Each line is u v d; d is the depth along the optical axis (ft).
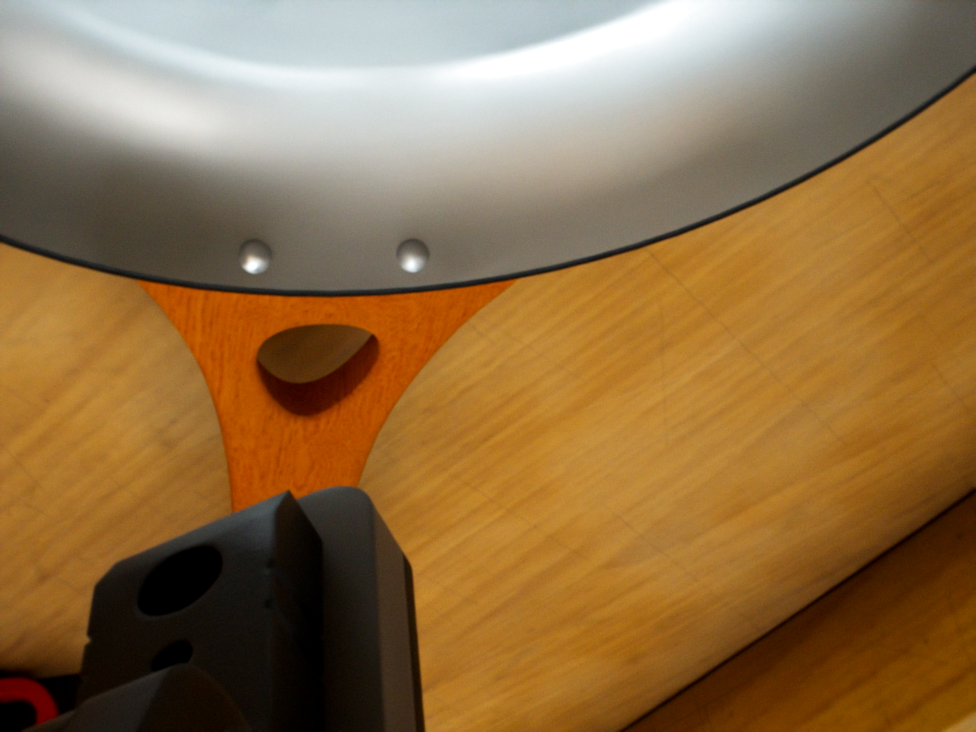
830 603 1.516
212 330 0.966
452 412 1.213
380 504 1.286
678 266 1.134
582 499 1.332
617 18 0.942
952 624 1.410
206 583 0.379
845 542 1.464
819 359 1.246
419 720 0.369
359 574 0.387
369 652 0.363
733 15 0.942
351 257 0.958
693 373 1.230
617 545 1.395
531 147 0.970
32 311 1.051
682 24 0.946
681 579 1.458
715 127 0.962
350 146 0.954
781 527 1.423
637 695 1.616
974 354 1.279
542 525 1.350
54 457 1.168
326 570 0.394
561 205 0.973
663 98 0.963
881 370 1.272
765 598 1.514
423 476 1.267
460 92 0.956
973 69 0.907
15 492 1.191
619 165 0.971
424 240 0.967
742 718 1.554
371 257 0.960
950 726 1.384
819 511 1.414
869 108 0.935
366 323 0.987
